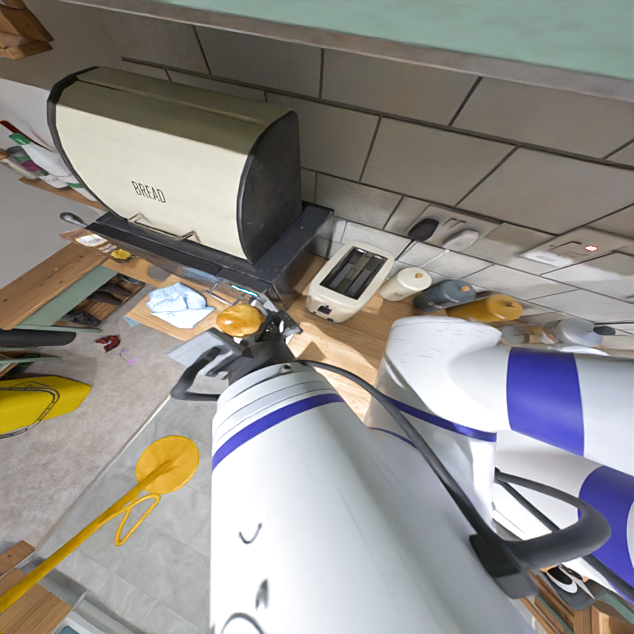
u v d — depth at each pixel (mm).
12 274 1064
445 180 277
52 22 276
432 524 62
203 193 219
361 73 207
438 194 300
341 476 66
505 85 180
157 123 204
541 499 188
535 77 70
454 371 130
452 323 149
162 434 1154
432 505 71
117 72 228
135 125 208
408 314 555
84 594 891
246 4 57
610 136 185
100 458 1101
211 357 101
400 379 150
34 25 279
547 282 388
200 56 245
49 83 383
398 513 60
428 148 248
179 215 259
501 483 131
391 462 83
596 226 262
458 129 223
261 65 231
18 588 521
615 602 610
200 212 240
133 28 243
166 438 1138
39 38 293
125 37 256
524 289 432
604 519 77
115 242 358
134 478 1069
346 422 93
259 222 257
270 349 162
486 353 127
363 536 53
